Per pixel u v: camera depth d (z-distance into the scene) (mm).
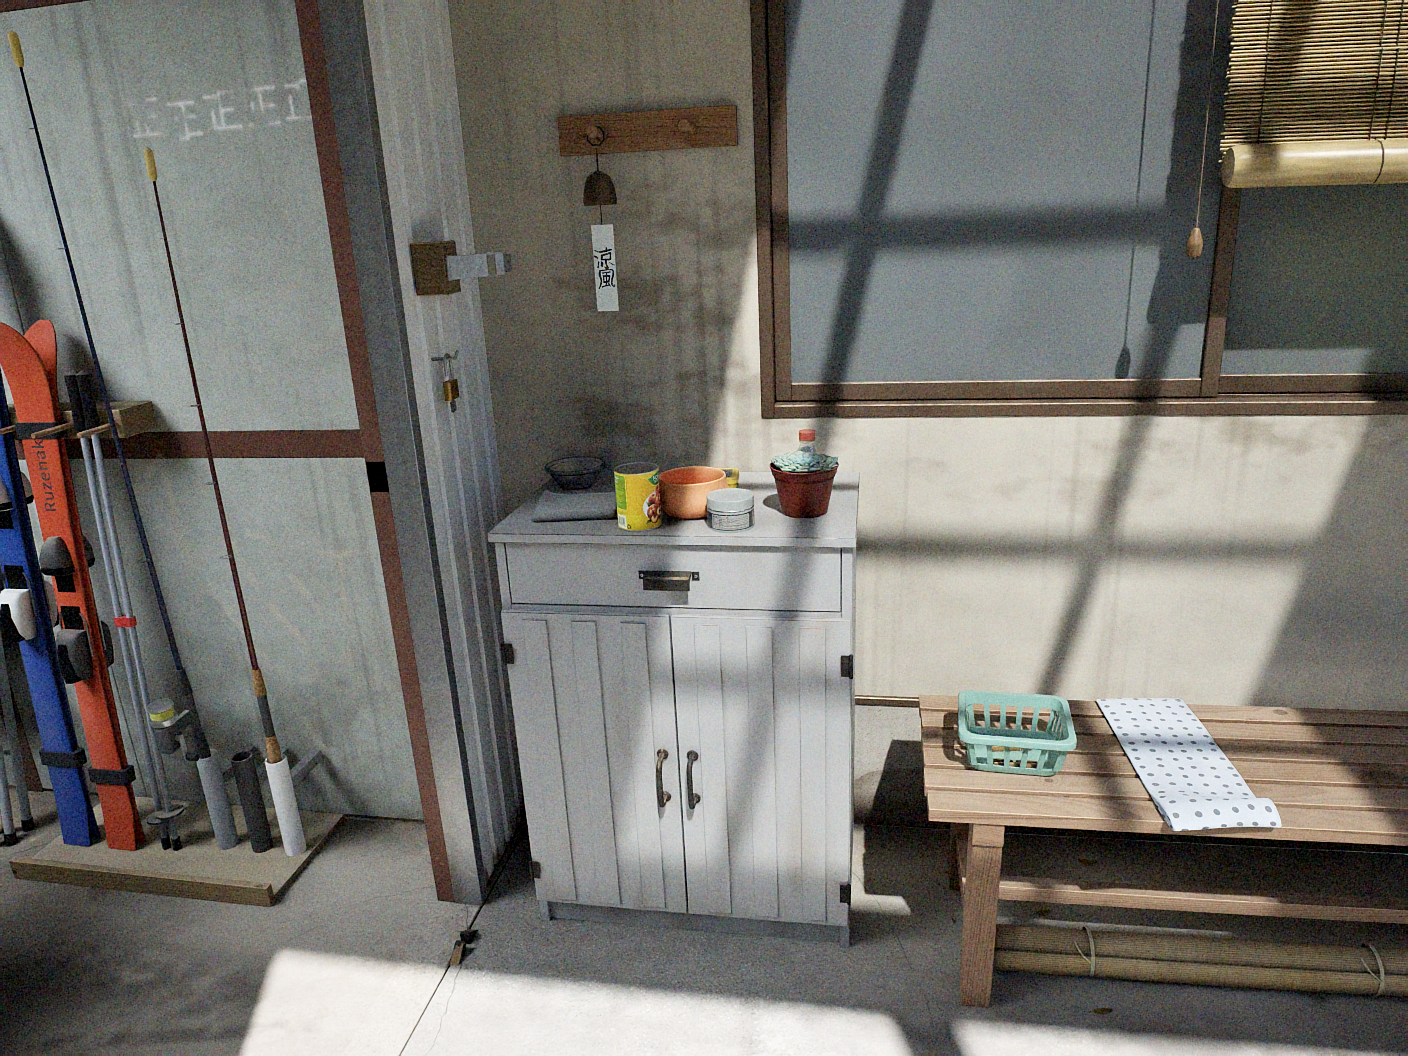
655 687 1701
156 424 2036
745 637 1639
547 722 1760
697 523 1659
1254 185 1525
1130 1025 1620
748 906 1822
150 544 2149
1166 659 1947
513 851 2163
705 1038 1644
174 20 1757
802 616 1624
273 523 2074
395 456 1688
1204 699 1961
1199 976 1658
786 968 1789
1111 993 1689
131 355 2002
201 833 2240
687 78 1748
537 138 1829
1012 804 1547
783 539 1572
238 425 2011
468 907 1989
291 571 2106
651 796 1773
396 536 1740
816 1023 1663
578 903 1892
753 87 1730
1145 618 1927
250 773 2105
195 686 2259
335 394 1949
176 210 1879
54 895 2070
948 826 2152
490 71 1803
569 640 1700
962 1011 1671
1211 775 1578
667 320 1900
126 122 1837
